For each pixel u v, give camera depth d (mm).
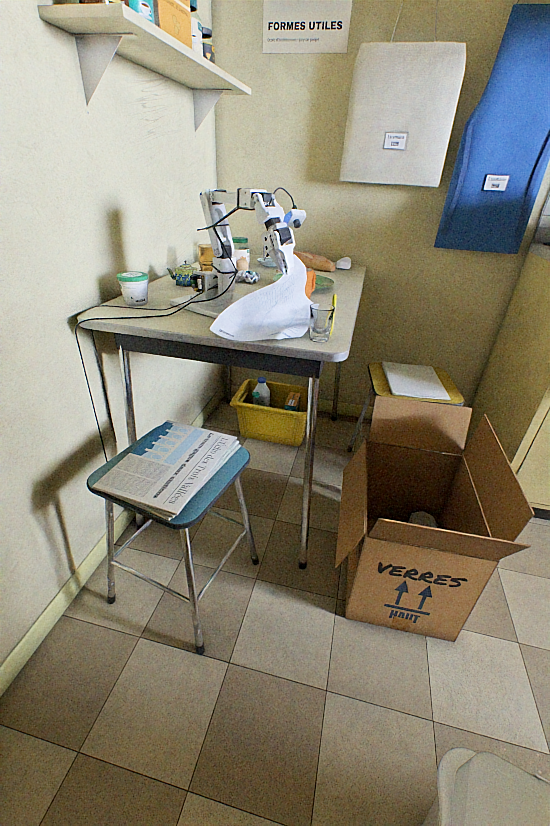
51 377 901
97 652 992
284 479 1584
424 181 1388
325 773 812
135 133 1051
